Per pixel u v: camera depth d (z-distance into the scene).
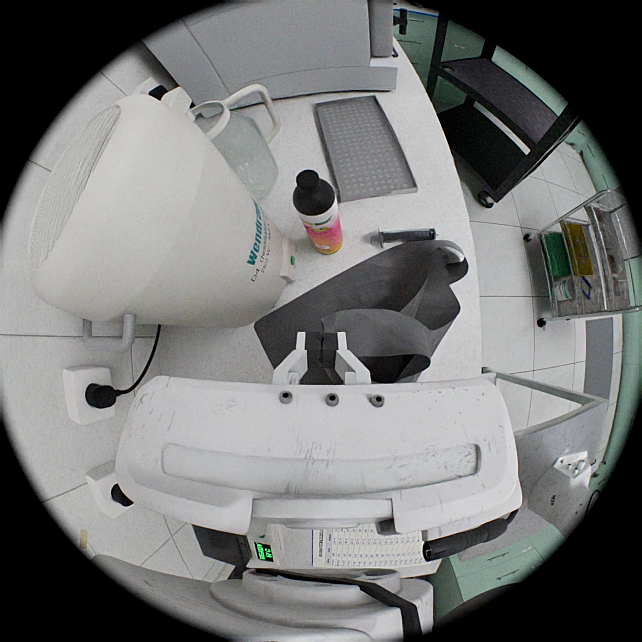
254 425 0.104
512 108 0.606
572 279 0.863
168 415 0.104
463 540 0.067
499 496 0.071
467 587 0.580
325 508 0.067
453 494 0.077
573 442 0.332
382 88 0.439
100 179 0.097
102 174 0.097
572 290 0.862
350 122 0.462
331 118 0.469
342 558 0.409
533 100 0.579
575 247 0.790
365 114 0.458
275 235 0.371
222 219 0.210
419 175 0.438
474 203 1.261
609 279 0.540
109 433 0.323
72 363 0.267
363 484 0.087
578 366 1.083
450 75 0.650
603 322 1.036
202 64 0.315
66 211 0.104
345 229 0.455
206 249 0.204
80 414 0.238
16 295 0.156
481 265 1.245
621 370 0.951
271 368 0.462
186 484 0.079
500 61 0.634
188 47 0.247
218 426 0.103
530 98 0.582
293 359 0.144
